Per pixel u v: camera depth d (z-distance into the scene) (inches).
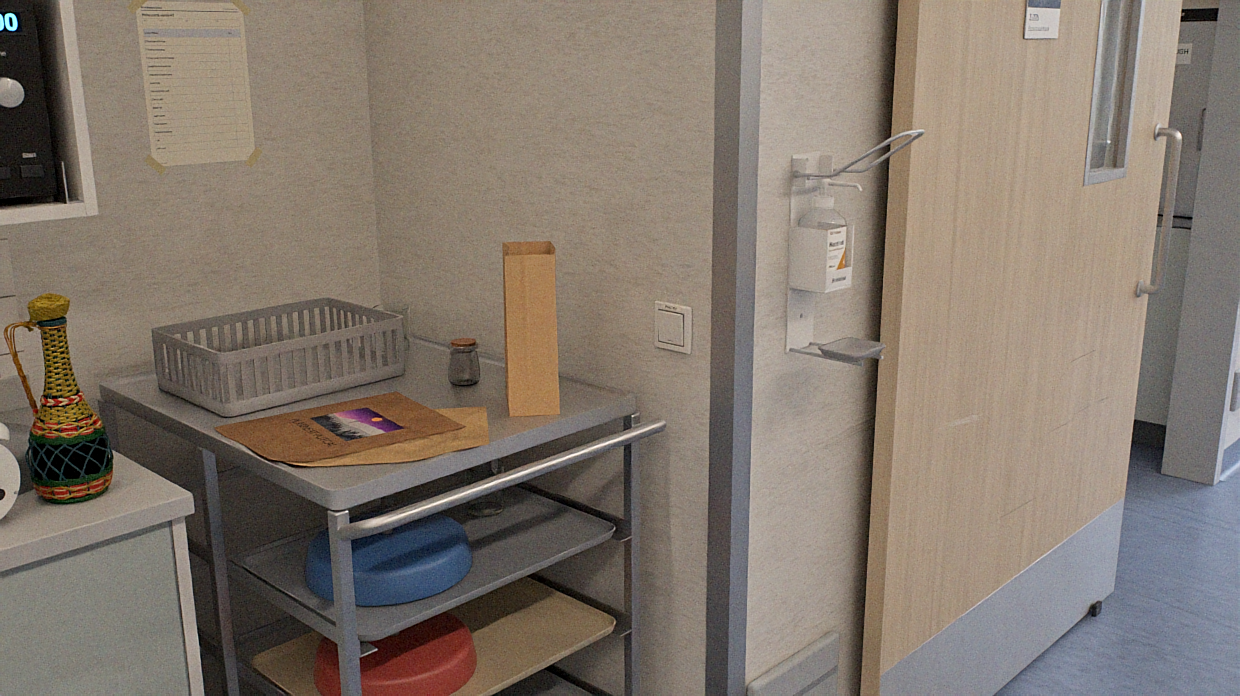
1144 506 151.31
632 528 77.63
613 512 84.00
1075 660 113.49
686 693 82.21
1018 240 93.38
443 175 90.49
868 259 82.81
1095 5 96.26
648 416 79.54
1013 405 98.40
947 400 89.14
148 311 85.08
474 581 70.94
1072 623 118.77
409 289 96.70
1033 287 97.13
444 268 92.72
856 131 78.73
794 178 73.85
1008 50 86.32
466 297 91.41
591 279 80.93
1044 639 113.64
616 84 75.71
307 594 69.39
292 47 89.78
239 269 89.81
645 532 82.01
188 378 81.00
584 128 78.56
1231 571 132.45
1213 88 148.69
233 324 82.85
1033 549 107.49
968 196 85.75
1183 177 161.08
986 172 87.19
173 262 85.82
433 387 79.34
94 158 80.32
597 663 88.64
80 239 80.60
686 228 73.83
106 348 83.28
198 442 69.73
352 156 95.45
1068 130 96.72
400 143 93.66
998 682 106.83
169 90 83.29
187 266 86.67
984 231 88.67
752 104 69.76
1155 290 114.33
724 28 68.64
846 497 86.51
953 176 83.52
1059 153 96.21
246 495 93.78
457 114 87.84
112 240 82.23
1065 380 105.93
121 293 83.38
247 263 90.22
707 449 76.23
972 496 95.58
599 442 69.23
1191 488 157.35
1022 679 110.14
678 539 79.79
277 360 85.87
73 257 80.46
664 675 83.50
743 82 68.76
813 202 74.37
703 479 77.01
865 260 82.54
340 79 93.36
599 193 78.74
